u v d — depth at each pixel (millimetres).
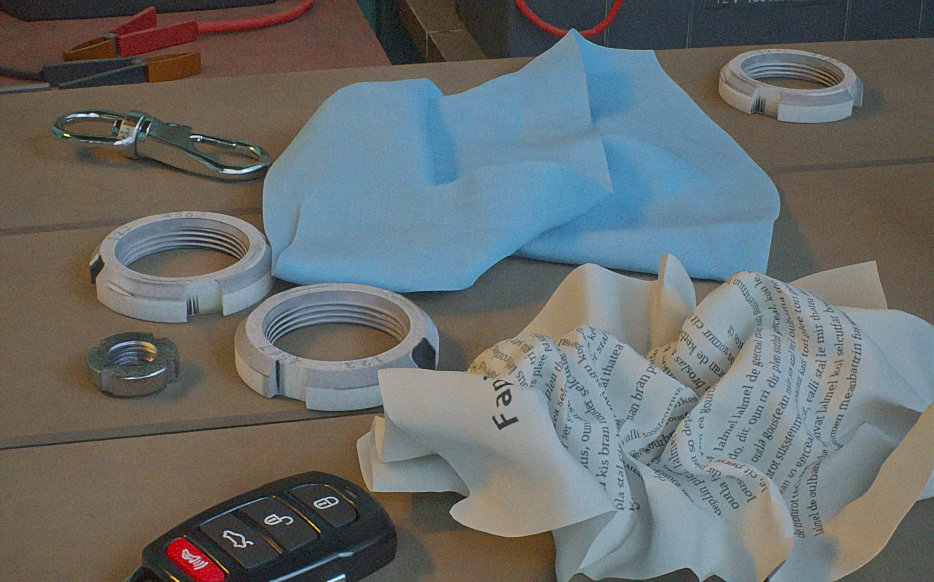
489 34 1613
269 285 554
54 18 1629
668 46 1590
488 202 565
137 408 492
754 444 444
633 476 427
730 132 684
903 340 471
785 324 458
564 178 575
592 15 1558
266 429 482
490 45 1613
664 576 426
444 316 544
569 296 493
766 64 734
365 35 1602
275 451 472
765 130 687
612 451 418
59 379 505
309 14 1653
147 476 460
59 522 440
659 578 425
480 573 426
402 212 574
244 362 502
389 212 576
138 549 431
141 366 497
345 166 599
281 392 499
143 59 1482
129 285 536
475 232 555
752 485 432
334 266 540
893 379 448
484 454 411
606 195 592
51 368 510
